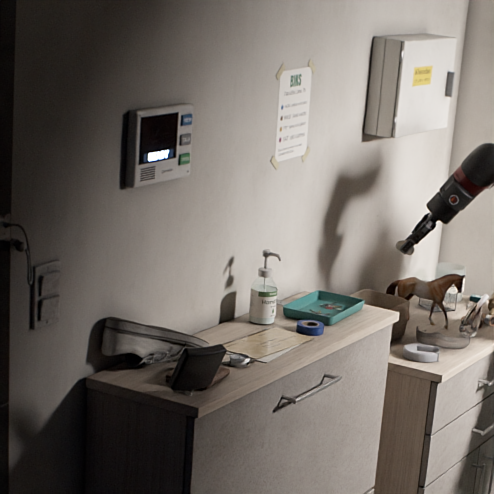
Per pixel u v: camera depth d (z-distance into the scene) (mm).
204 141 2858
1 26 2200
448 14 3824
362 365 3235
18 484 2573
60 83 2387
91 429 2706
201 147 2854
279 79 3072
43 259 2473
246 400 2757
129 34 2530
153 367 2760
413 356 3462
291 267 3354
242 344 2944
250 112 2996
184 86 2739
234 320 3124
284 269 3324
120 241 2677
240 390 2698
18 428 2530
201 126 2833
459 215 4138
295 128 3194
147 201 2726
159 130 2657
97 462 2724
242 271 3142
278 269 3296
